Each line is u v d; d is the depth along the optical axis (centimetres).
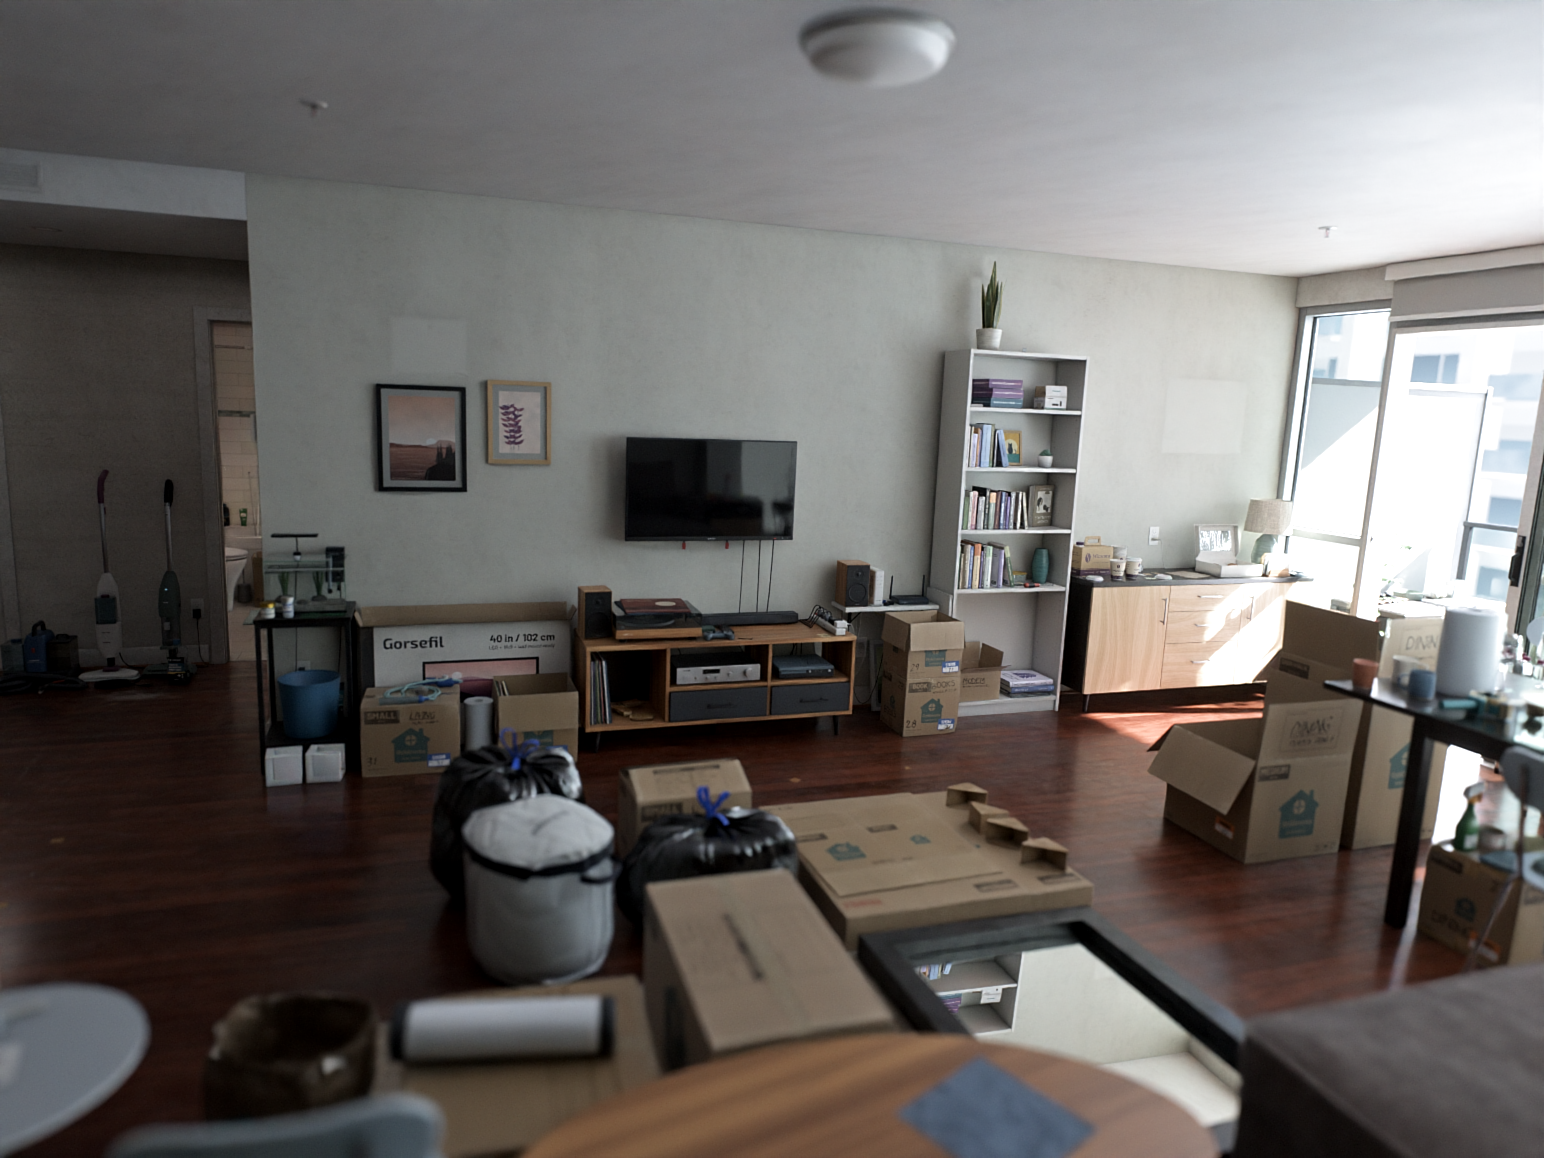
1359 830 402.5
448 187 446.5
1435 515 697.9
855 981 223.9
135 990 279.4
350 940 309.0
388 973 292.3
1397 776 404.7
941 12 229.0
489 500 486.9
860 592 535.9
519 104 314.5
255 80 300.3
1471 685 348.9
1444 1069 187.5
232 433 836.1
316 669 474.5
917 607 547.0
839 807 395.9
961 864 348.4
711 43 254.5
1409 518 690.5
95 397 565.1
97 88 314.9
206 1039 259.8
